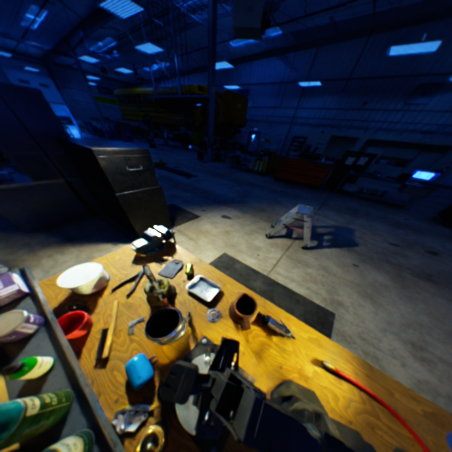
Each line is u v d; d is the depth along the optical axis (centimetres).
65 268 166.2
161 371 53.7
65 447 25.5
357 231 306.2
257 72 1016.3
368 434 46.3
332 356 62.5
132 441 41.4
